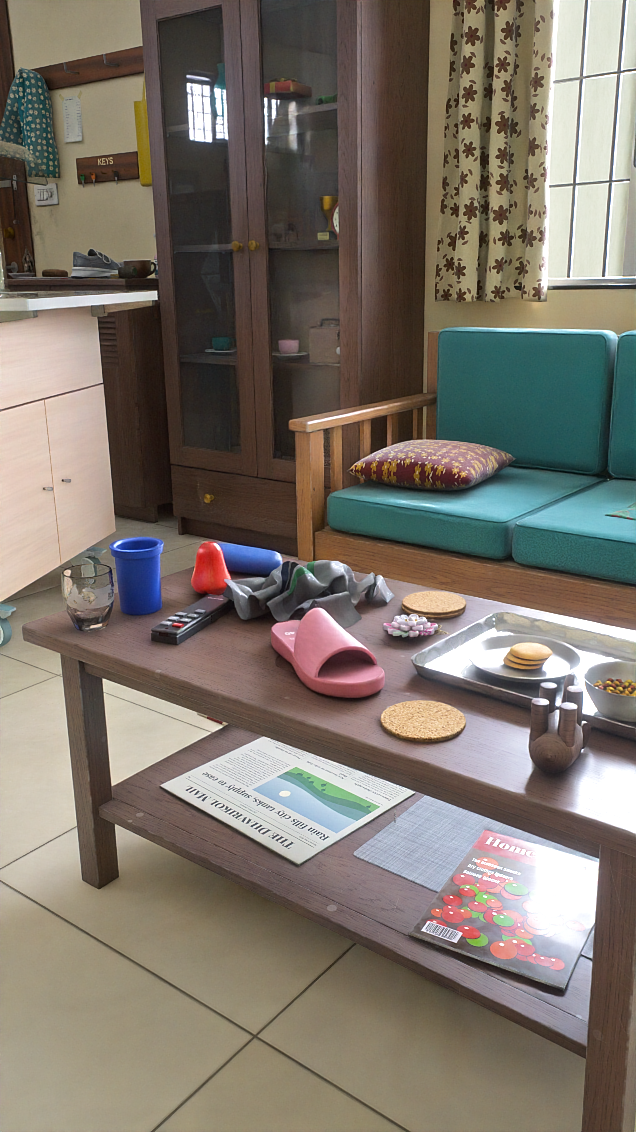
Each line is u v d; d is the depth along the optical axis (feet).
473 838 4.781
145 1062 4.124
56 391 9.139
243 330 10.728
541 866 4.529
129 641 4.638
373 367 10.095
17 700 7.606
